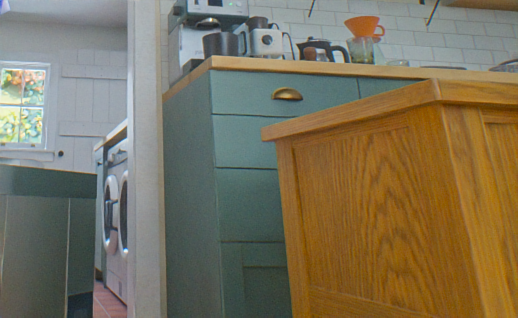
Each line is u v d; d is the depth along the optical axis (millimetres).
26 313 1304
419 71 1645
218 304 1377
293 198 1112
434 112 771
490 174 737
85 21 5560
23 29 5548
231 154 1488
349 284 929
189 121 1736
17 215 1343
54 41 5548
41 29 5576
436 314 746
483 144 752
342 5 2403
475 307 679
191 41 2018
